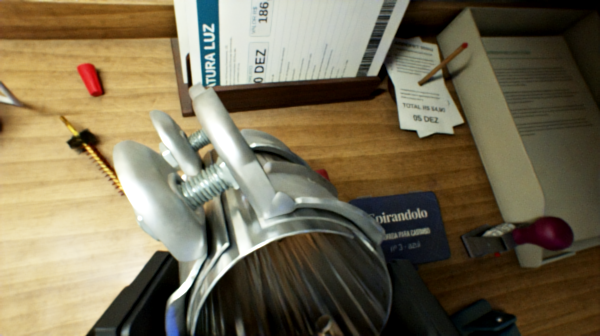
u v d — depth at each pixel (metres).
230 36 0.278
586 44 0.504
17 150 0.283
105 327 0.077
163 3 0.307
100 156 0.290
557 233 0.290
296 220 0.094
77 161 0.293
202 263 0.096
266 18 0.276
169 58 0.346
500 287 0.377
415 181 0.387
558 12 0.472
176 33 0.348
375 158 0.381
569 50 0.511
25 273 0.260
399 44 0.423
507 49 0.472
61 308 0.260
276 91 0.324
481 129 0.418
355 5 0.292
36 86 0.302
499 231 0.346
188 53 0.286
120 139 0.309
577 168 0.439
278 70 0.324
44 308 0.257
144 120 0.320
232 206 0.114
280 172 0.127
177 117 0.330
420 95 0.407
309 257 0.168
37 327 0.253
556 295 0.396
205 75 0.302
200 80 0.304
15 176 0.277
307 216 0.095
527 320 0.374
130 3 0.298
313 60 0.328
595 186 0.438
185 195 0.099
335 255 0.148
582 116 0.473
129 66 0.332
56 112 0.300
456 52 0.350
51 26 0.303
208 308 0.127
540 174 0.417
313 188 0.116
